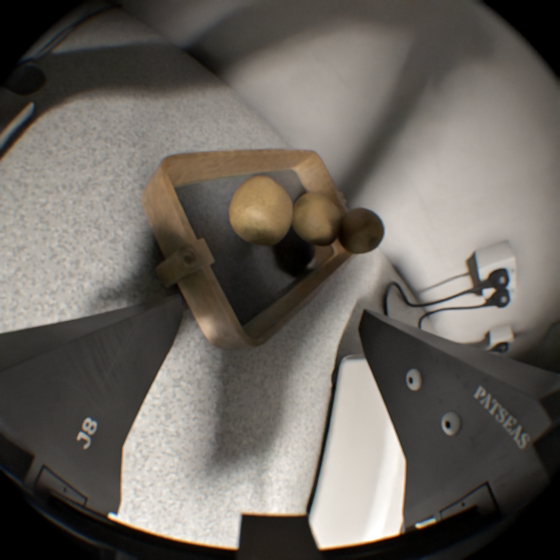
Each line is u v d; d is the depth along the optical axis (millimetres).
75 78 107
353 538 114
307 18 161
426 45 152
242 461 142
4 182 75
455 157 247
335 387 226
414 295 508
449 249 375
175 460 113
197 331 150
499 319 508
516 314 472
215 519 112
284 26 172
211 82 214
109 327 51
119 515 76
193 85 194
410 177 293
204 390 141
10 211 78
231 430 145
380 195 330
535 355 650
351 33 166
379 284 364
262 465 151
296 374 199
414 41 153
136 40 150
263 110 263
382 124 245
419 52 161
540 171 202
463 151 236
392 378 73
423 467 51
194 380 139
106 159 127
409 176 292
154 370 74
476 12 93
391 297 389
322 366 225
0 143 66
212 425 137
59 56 93
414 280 466
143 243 137
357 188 330
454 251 375
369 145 273
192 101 189
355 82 212
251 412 160
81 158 114
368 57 184
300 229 221
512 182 237
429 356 58
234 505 125
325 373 225
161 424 116
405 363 67
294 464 171
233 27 177
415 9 122
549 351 603
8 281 75
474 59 141
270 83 232
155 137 156
